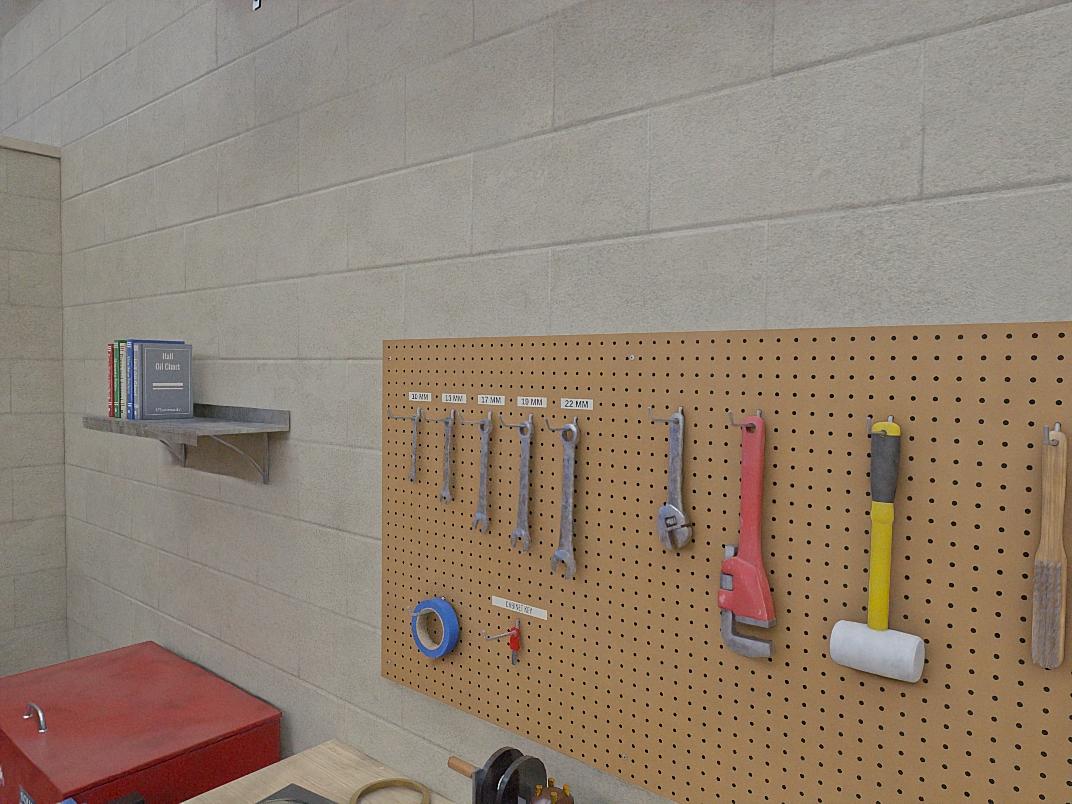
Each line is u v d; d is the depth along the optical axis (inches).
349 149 68.79
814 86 41.61
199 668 85.97
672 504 45.97
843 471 40.17
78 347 112.67
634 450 48.63
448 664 60.52
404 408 63.24
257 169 79.02
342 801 61.55
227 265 83.56
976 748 36.45
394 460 64.25
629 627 49.22
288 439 76.65
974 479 36.22
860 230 40.24
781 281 43.08
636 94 48.99
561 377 52.35
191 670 85.38
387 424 64.74
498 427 56.33
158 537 96.59
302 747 76.24
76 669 85.26
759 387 43.08
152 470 97.23
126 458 102.41
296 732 76.89
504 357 55.76
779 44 42.80
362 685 69.55
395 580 64.57
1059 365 33.93
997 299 36.25
